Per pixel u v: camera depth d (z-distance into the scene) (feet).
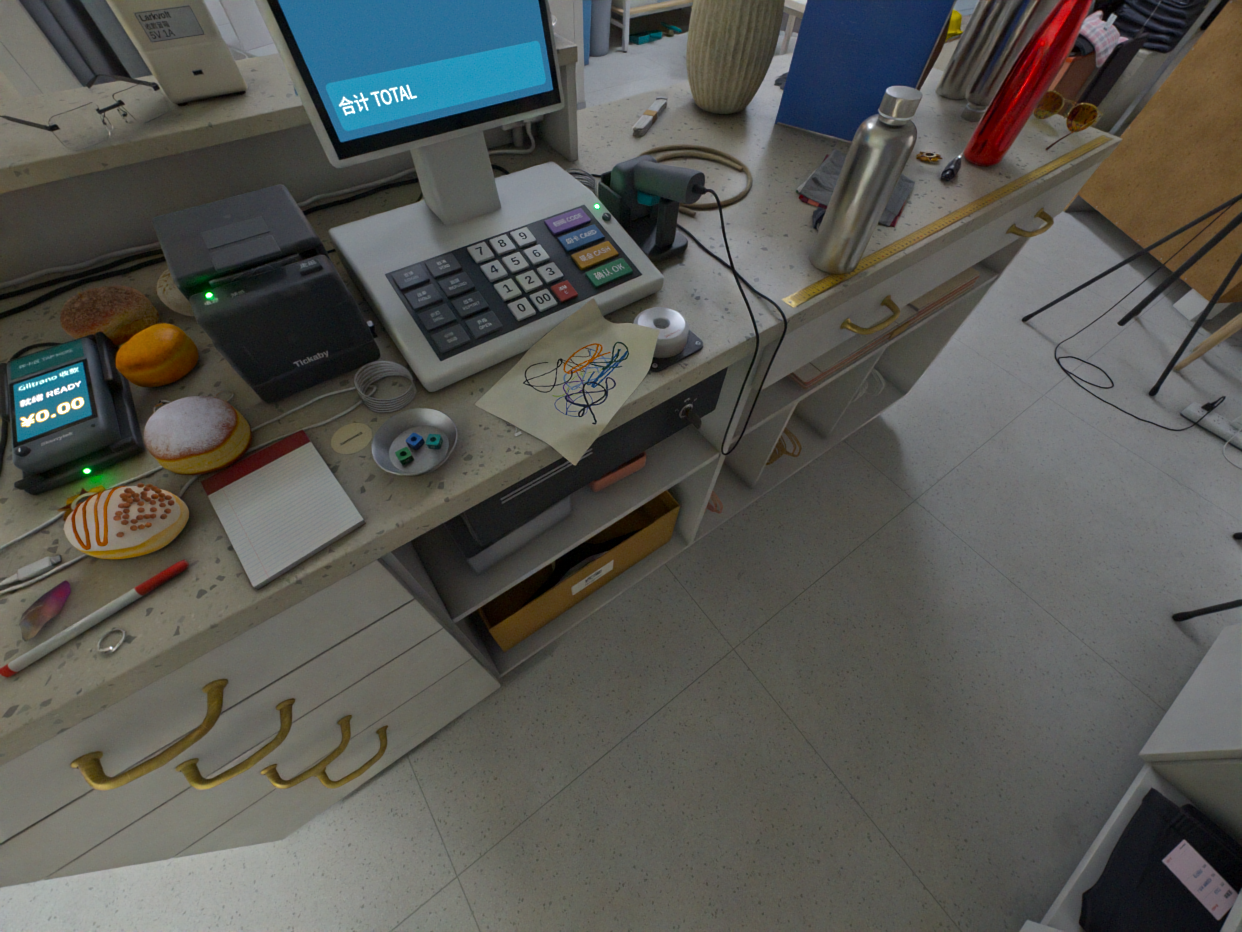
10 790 1.409
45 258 2.231
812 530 4.920
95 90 2.064
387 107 1.735
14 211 2.080
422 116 1.806
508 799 3.626
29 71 5.847
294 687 1.943
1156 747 3.553
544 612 3.740
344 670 2.090
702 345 2.088
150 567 1.501
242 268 1.630
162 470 1.693
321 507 1.600
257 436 1.783
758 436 4.262
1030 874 3.464
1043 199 3.257
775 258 2.472
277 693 1.899
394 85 1.713
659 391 1.992
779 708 4.011
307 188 2.625
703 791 3.683
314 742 2.430
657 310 2.077
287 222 1.739
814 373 3.369
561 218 2.250
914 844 3.540
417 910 3.278
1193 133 6.670
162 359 1.811
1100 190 7.838
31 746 1.324
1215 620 4.514
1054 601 4.574
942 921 3.314
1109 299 7.112
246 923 3.223
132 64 6.378
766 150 3.114
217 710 1.580
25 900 3.262
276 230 1.711
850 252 2.300
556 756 3.785
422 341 1.902
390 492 1.667
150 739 1.628
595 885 3.370
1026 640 4.368
